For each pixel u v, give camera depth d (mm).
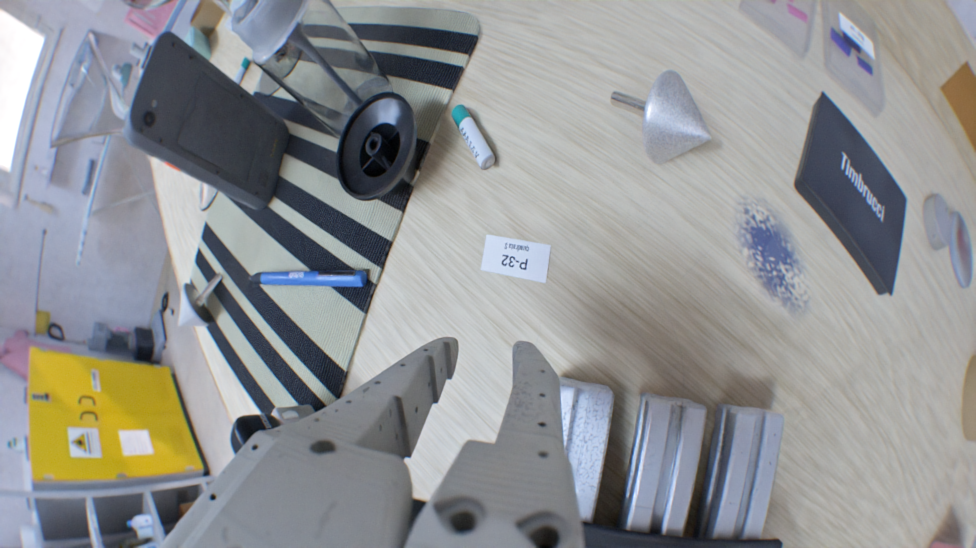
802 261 144
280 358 237
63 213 961
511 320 192
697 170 172
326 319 227
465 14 234
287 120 280
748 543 106
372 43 260
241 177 230
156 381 1511
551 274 190
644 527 128
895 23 94
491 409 188
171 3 728
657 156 163
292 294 242
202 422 1570
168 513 1222
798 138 151
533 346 103
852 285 128
